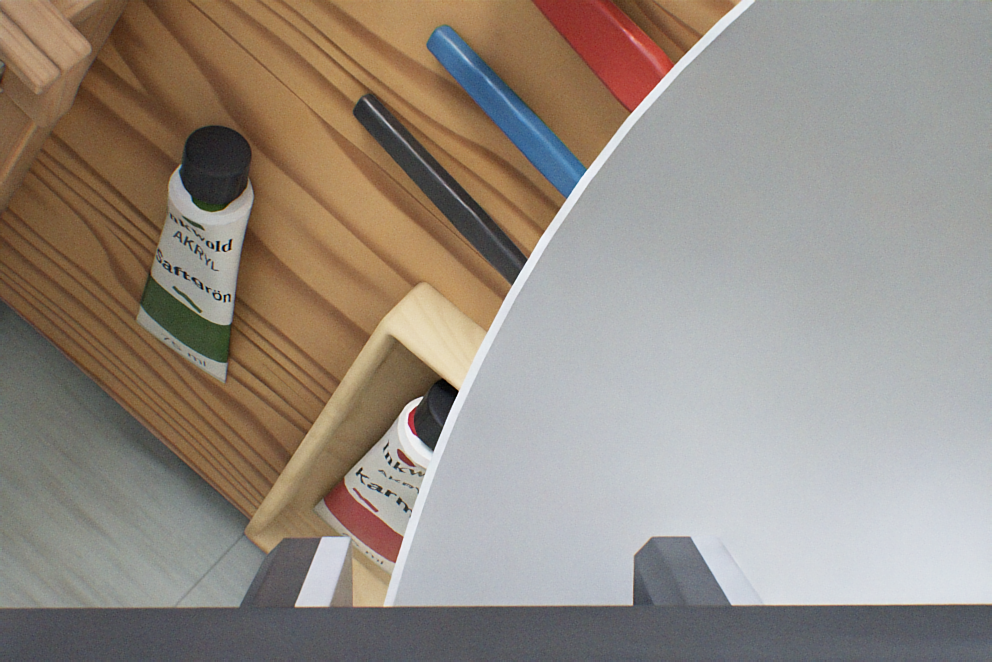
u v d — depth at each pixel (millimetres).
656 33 500
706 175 163
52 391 751
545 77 529
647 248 165
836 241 173
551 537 165
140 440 759
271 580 148
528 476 162
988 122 166
